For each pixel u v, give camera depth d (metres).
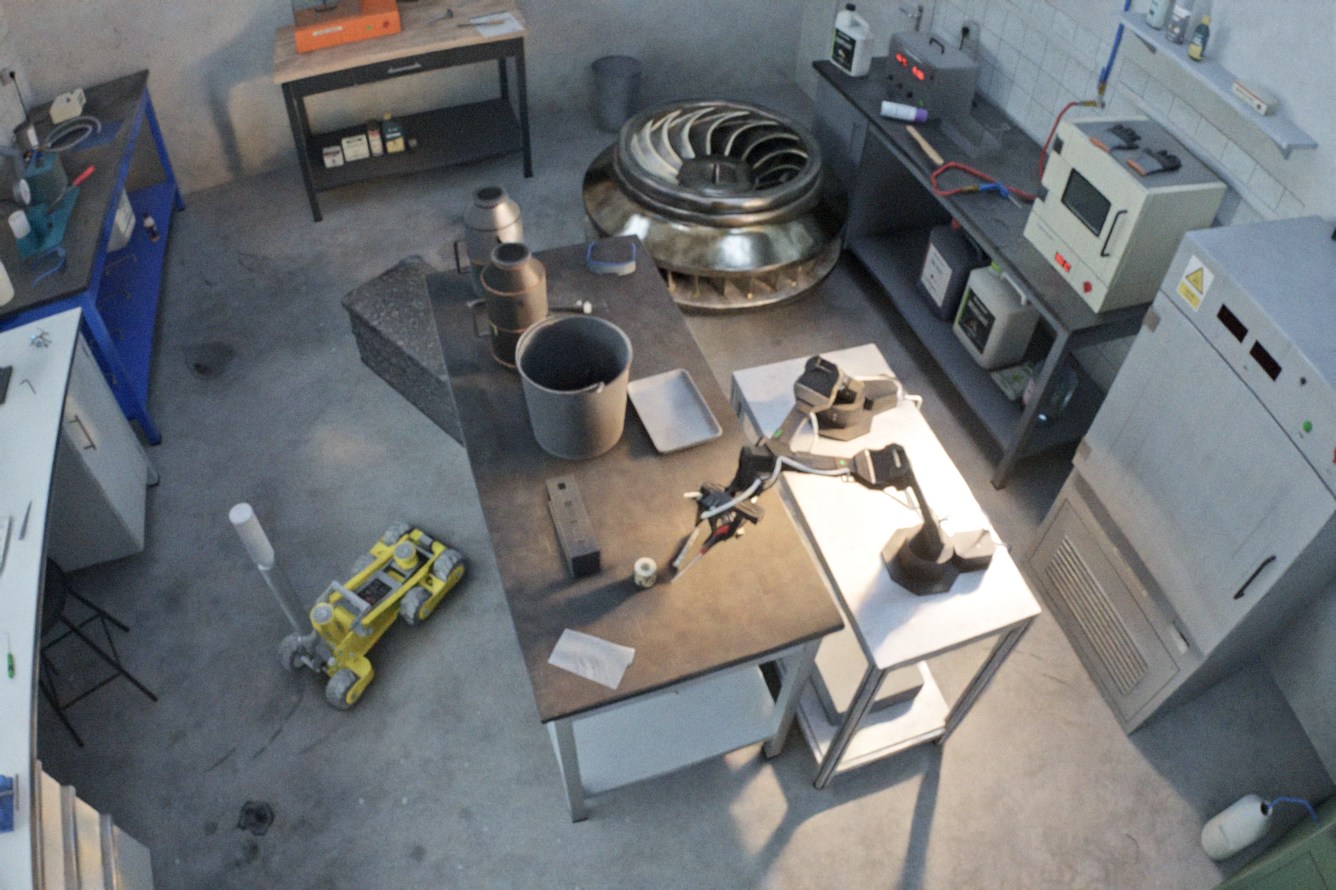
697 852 2.530
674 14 5.001
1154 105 2.879
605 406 2.209
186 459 3.415
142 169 4.462
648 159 3.802
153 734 2.645
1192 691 2.688
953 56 3.522
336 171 4.455
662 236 3.523
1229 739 2.747
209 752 2.628
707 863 2.509
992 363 3.590
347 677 2.711
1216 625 2.234
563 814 2.592
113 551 2.902
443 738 2.730
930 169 3.337
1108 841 2.532
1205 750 2.725
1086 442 2.667
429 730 2.745
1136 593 2.611
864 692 2.122
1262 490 1.983
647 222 3.551
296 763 2.636
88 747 2.582
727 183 3.762
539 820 2.575
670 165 3.892
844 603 2.143
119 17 3.752
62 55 3.743
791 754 2.743
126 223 4.031
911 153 3.409
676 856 2.521
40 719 2.621
